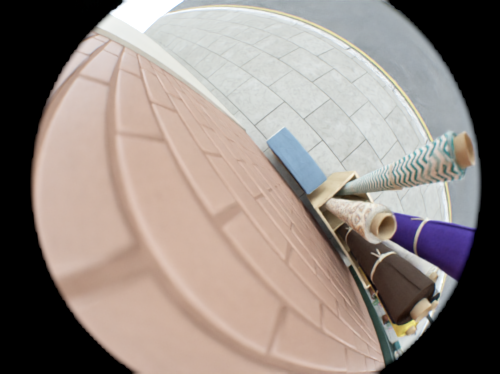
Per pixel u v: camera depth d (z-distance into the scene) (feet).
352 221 0.951
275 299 0.344
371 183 1.288
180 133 0.601
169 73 1.387
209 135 0.989
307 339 0.243
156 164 0.343
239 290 0.283
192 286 0.203
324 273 1.015
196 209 0.383
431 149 0.300
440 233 0.317
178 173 0.415
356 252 1.515
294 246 0.865
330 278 1.054
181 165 0.469
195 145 0.664
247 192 0.851
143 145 0.328
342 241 3.184
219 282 0.262
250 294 0.297
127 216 0.189
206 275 0.251
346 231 2.282
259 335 0.192
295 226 1.267
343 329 0.421
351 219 0.984
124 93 0.326
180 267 0.216
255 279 0.360
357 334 0.462
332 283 0.997
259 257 0.478
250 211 0.697
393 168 0.805
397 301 0.344
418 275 0.332
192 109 1.078
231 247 0.407
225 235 0.426
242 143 2.135
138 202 0.225
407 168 0.581
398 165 0.715
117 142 0.238
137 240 0.181
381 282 0.677
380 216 0.612
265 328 0.221
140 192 0.243
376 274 0.826
